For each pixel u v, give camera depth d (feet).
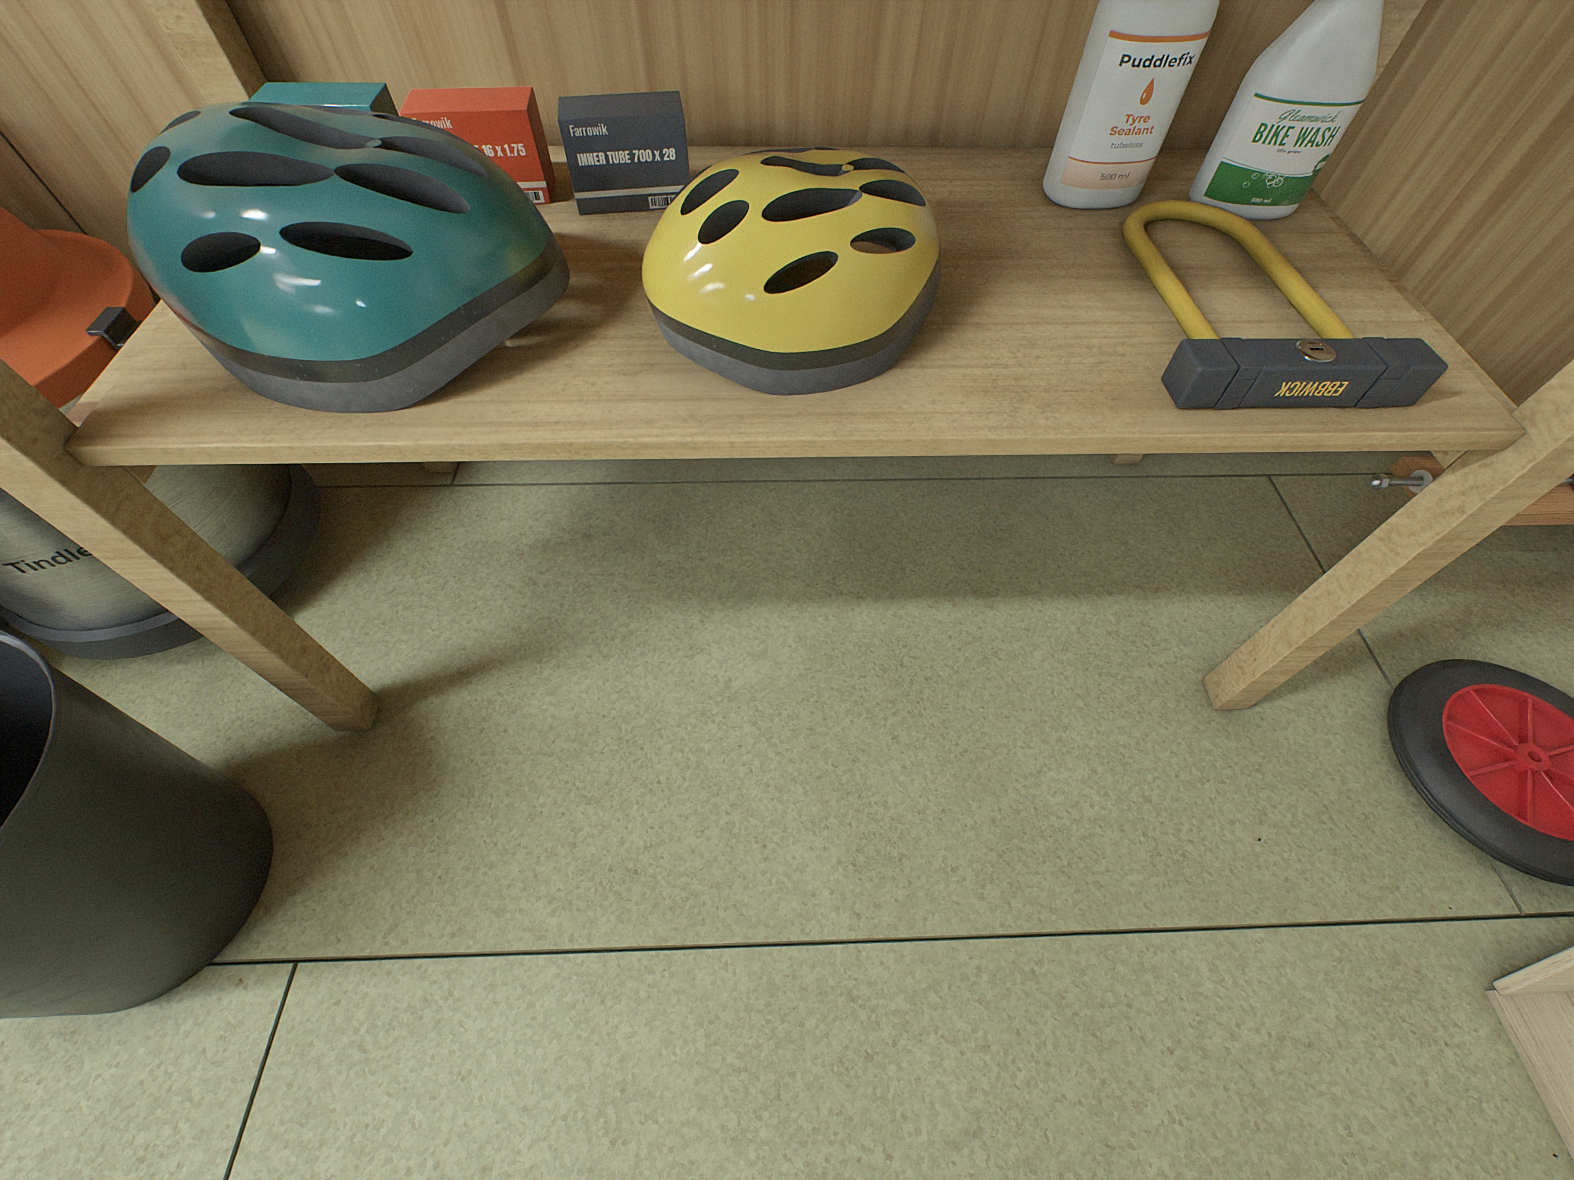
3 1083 1.907
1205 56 2.073
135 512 1.580
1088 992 2.081
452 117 1.790
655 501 3.161
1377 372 1.467
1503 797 2.359
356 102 1.797
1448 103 2.200
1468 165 2.362
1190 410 1.538
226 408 1.487
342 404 1.463
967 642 2.767
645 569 2.943
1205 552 3.050
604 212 1.965
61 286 1.968
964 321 1.710
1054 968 2.116
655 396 1.532
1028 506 3.185
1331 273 1.864
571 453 1.477
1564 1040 1.997
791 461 3.321
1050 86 2.126
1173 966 2.125
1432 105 2.203
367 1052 1.964
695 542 3.030
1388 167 2.360
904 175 1.492
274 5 1.899
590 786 2.410
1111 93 1.776
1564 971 1.902
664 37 1.991
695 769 2.451
